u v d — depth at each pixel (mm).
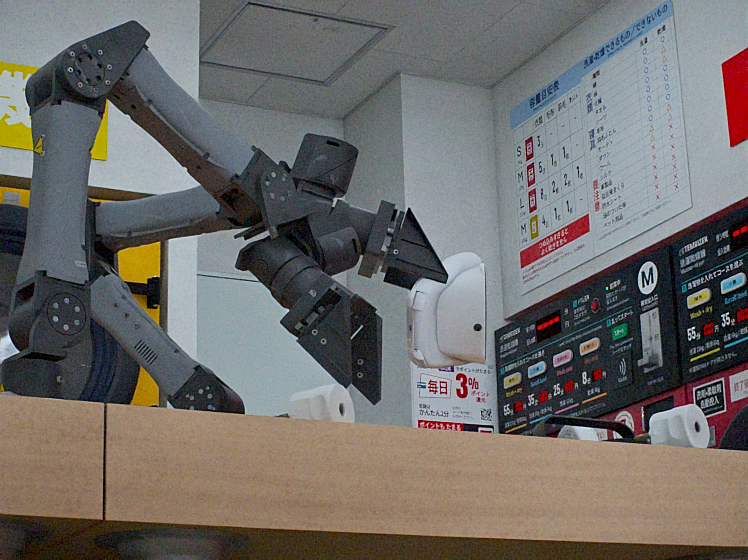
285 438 1353
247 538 1361
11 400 1257
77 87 1650
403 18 4734
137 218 2071
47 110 1652
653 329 4195
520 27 4809
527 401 4728
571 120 4750
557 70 4858
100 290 2053
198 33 4493
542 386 4662
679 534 1503
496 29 4818
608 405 4350
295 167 2024
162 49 4429
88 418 1282
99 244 2091
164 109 1736
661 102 4345
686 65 4264
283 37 4834
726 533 1528
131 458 1288
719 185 4082
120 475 1280
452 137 5097
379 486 1379
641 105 4430
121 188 4258
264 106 5311
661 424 1597
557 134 4813
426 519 1390
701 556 1566
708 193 4121
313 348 1719
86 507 1260
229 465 1324
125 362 4070
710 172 4122
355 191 5286
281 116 5335
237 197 1797
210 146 1759
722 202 4064
